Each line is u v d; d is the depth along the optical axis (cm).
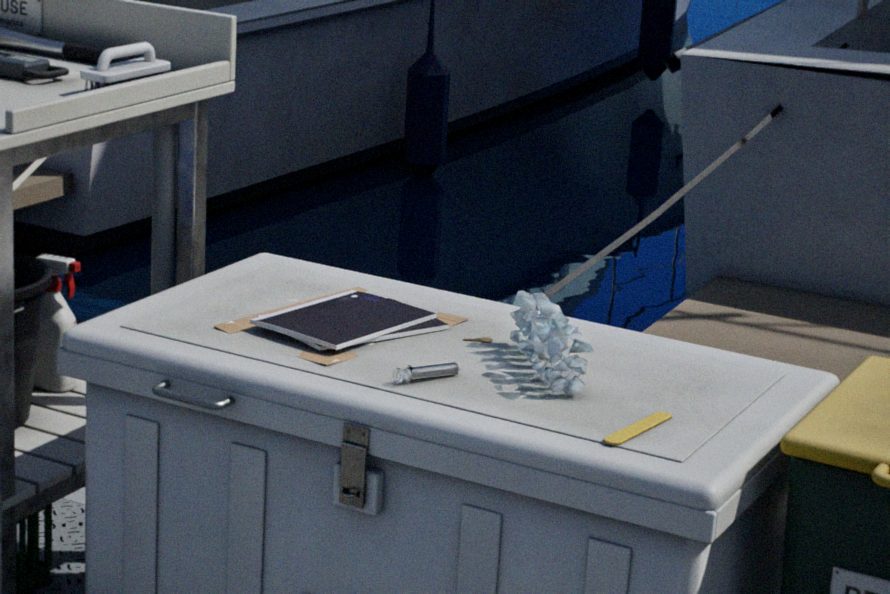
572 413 257.5
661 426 254.8
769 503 266.5
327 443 261.5
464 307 300.1
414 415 254.8
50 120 280.4
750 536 261.0
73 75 317.8
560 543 250.3
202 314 288.8
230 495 273.8
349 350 276.9
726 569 253.5
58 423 324.4
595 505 243.9
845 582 245.6
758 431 256.0
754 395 268.8
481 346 282.2
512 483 248.9
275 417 264.6
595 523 247.0
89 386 282.3
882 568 242.9
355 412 258.1
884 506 240.5
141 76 308.4
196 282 305.2
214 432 273.1
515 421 253.6
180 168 323.2
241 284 304.7
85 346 277.8
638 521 241.5
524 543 252.9
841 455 240.3
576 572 250.2
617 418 256.7
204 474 275.8
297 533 270.4
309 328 278.9
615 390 267.3
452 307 299.7
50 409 331.7
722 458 245.8
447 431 252.1
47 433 321.2
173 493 279.4
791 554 248.8
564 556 250.4
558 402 261.2
